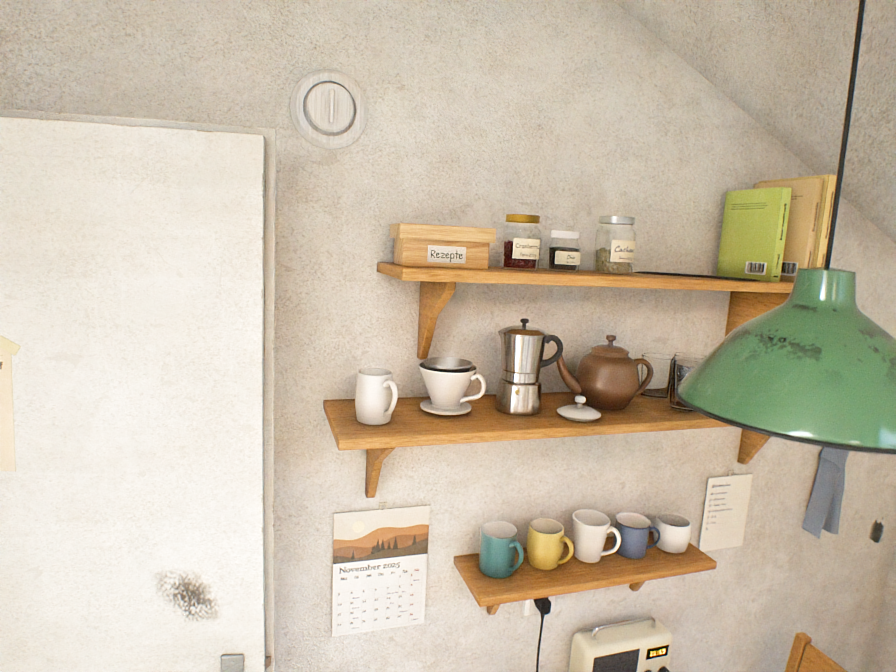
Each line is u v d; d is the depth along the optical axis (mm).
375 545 1247
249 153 894
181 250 898
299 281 1115
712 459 1505
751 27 1084
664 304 1377
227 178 894
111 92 968
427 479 1268
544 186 1234
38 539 928
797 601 1707
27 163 835
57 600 950
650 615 1535
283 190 1078
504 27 1150
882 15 910
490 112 1171
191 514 971
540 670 1455
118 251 881
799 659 1509
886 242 1567
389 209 1144
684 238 1362
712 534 1538
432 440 993
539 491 1361
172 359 923
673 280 1110
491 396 1259
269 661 1060
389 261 1161
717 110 1331
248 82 1029
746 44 1135
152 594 981
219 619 1012
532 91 1190
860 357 591
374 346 1182
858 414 565
